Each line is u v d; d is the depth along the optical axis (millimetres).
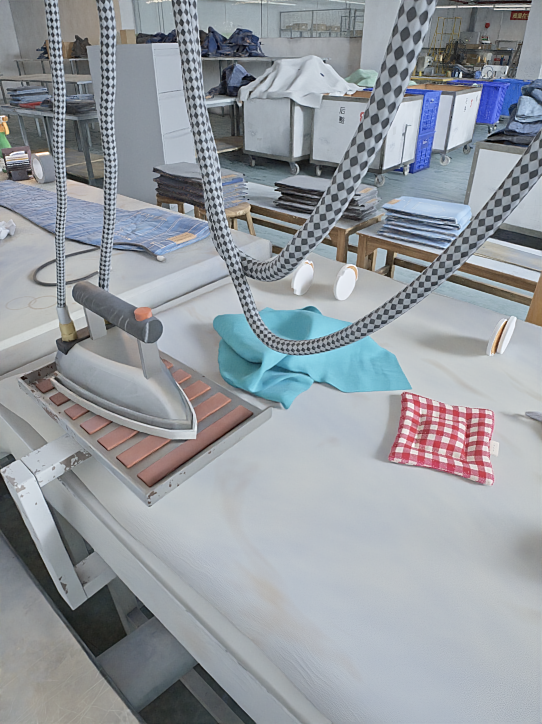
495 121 8182
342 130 4890
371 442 630
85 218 1394
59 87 388
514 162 3198
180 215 1341
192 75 280
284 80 5185
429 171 5635
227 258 324
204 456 520
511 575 468
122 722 602
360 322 249
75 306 951
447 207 2347
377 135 211
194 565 473
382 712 362
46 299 979
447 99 5473
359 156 219
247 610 435
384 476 580
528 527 515
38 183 1809
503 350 800
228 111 10087
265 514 535
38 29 13571
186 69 278
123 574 537
